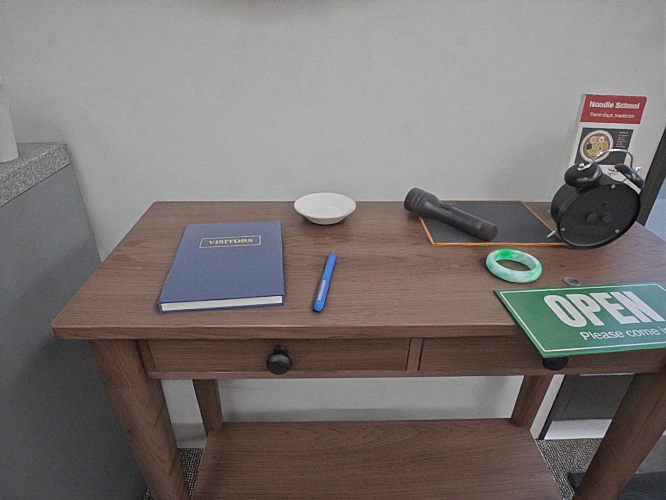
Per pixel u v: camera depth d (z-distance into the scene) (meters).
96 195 0.828
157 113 0.752
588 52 0.716
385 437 1.033
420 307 0.519
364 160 0.806
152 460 0.654
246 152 0.792
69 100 0.736
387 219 0.737
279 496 0.902
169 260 0.609
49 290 0.712
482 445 1.014
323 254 0.629
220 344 0.549
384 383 1.116
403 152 0.800
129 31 0.684
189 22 0.680
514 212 0.763
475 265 0.606
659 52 0.717
